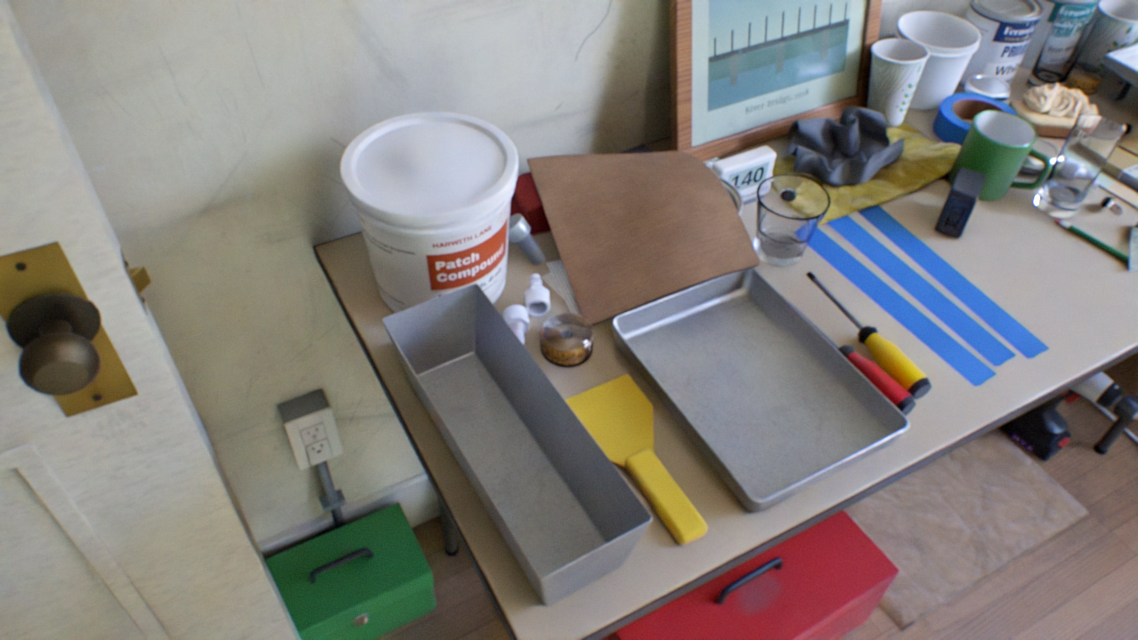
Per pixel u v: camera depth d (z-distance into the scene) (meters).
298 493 1.419
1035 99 1.269
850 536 1.429
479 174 0.906
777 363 0.952
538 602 0.754
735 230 0.994
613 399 0.905
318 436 1.278
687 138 1.179
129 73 0.854
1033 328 1.002
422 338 0.908
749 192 1.142
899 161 1.222
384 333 0.976
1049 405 1.720
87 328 0.686
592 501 0.799
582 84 1.146
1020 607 1.543
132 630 0.986
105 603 0.932
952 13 1.434
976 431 0.897
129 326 0.710
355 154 0.921
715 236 0.991
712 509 0.823
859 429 0.890
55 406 0.730
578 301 1.001
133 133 0.895
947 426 0.899
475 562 0.781
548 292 0.996
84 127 0.867
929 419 0.905
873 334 0.960
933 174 1.190
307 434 1.263
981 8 1.305
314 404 1.259
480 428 0.883
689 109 1.158
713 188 1.031
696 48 1.125
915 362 0.961
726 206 1.011
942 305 1.026
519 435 0.878
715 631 1.309
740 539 0.801
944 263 1.079
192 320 1.087
